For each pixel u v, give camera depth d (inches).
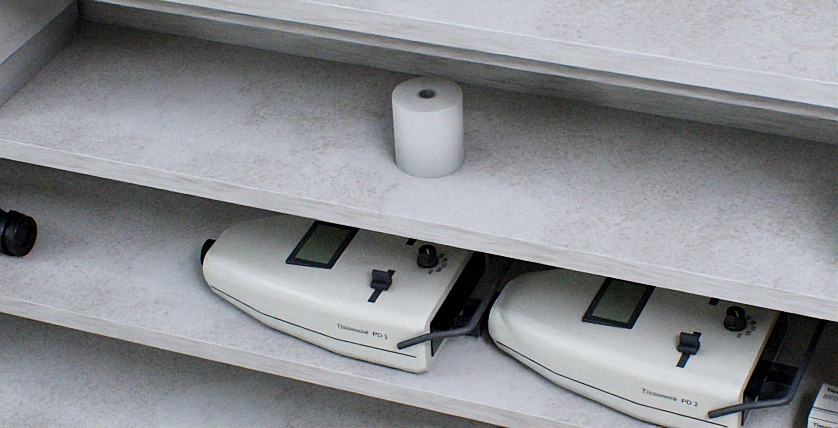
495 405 58.61
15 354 72.04
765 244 53.98
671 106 59.49
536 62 51.24
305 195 57.08
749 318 57.95
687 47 49.28
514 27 50.56
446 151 57.16
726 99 49.63
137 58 64.26
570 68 50.93
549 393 58.95
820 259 53.28
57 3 62.86
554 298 59.75
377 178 57.65
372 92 61.74
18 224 65.38
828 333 60.69
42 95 62.57
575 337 57.90
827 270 52.85
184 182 58.49
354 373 60.18
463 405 59.02
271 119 60.68
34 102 62.23
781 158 57.49
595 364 57.34
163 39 65.23
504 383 59.44
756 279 52.67
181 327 62.52
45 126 60.99
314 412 68.50
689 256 53.68
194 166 58.67
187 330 62.38
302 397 69.21
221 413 68.70
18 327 73.40
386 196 56.84
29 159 60.48
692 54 48.98
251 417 68.44
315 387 69.63
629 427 57.49
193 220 67.51
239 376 70.35
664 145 58.38
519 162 57.99
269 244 62.79
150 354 71.66
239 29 64.31
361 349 60.08
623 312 58.56
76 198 69.00
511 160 58.10
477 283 62.88
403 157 57.53
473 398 58.92
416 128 56.63
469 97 61.20
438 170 57.40
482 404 58.71
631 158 57.88
